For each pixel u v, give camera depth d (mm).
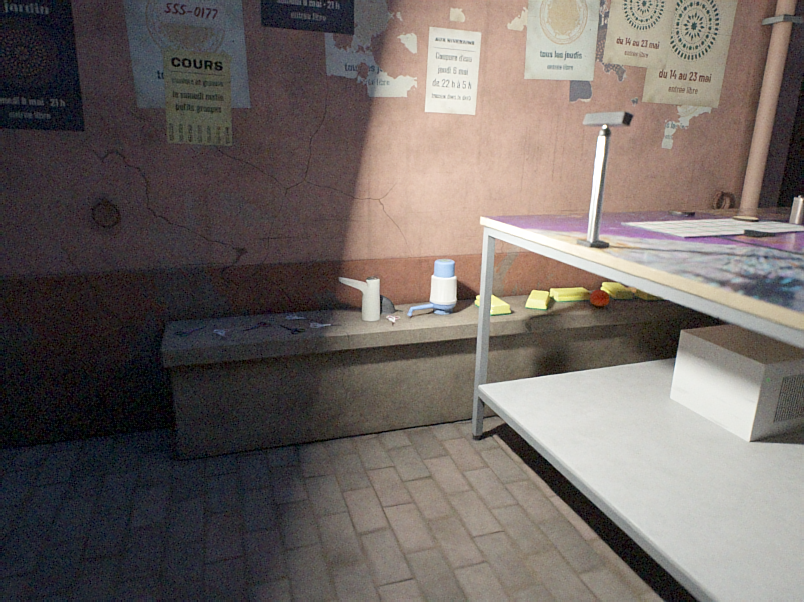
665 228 1746
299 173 2092
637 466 1589
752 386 1703
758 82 2619
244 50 1926
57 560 1510
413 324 2097
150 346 2081
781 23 2476
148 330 2064
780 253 1419
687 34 2436
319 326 2042
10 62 1736
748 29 2525
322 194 2138
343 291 2255
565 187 2453
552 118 2347
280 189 2086
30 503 1736
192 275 2060
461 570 1506
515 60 2231
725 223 1879
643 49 2389
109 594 1407
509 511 1748
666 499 1446
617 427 1800
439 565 1524
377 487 1851
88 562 1510
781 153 2775
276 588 1433
